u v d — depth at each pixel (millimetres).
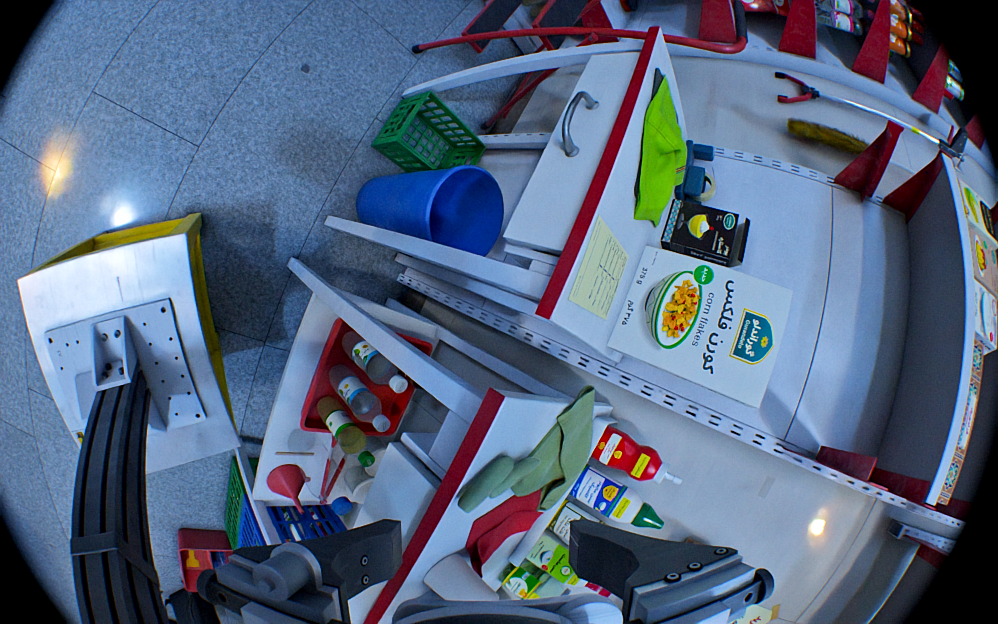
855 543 195
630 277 499
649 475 467
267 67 569
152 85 355
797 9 305
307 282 674
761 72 582
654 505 526
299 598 54
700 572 60
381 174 948
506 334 868
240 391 798
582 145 393
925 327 168
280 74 604
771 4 396
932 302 151
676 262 474
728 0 455
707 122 679
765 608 267
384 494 342
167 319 292
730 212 506
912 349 202
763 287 376
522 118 1111
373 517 341
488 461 303
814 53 390
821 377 363
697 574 60
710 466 489
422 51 863
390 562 112
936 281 140
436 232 926
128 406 193
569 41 1032
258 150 653
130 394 208
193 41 380
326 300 585
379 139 853
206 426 367
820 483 324
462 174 764
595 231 354
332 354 697
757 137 580
